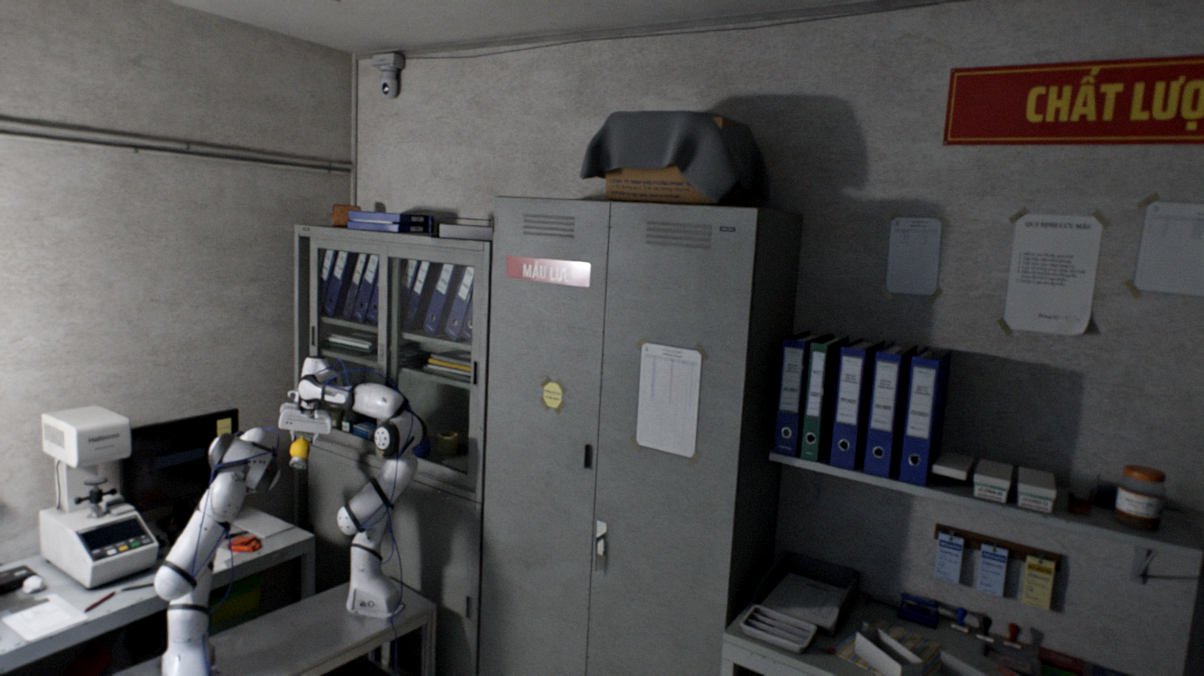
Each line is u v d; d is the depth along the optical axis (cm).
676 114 229.5
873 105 233.8
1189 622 199.7
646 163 235.2
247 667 240.8
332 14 292.7
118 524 259.0
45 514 260.0
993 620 226.0
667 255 227.9
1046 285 211.7
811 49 243.0
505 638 277.5
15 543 264.6
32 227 258.7
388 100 353.3
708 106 264.2
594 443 248.7
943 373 212.8
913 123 227.8
